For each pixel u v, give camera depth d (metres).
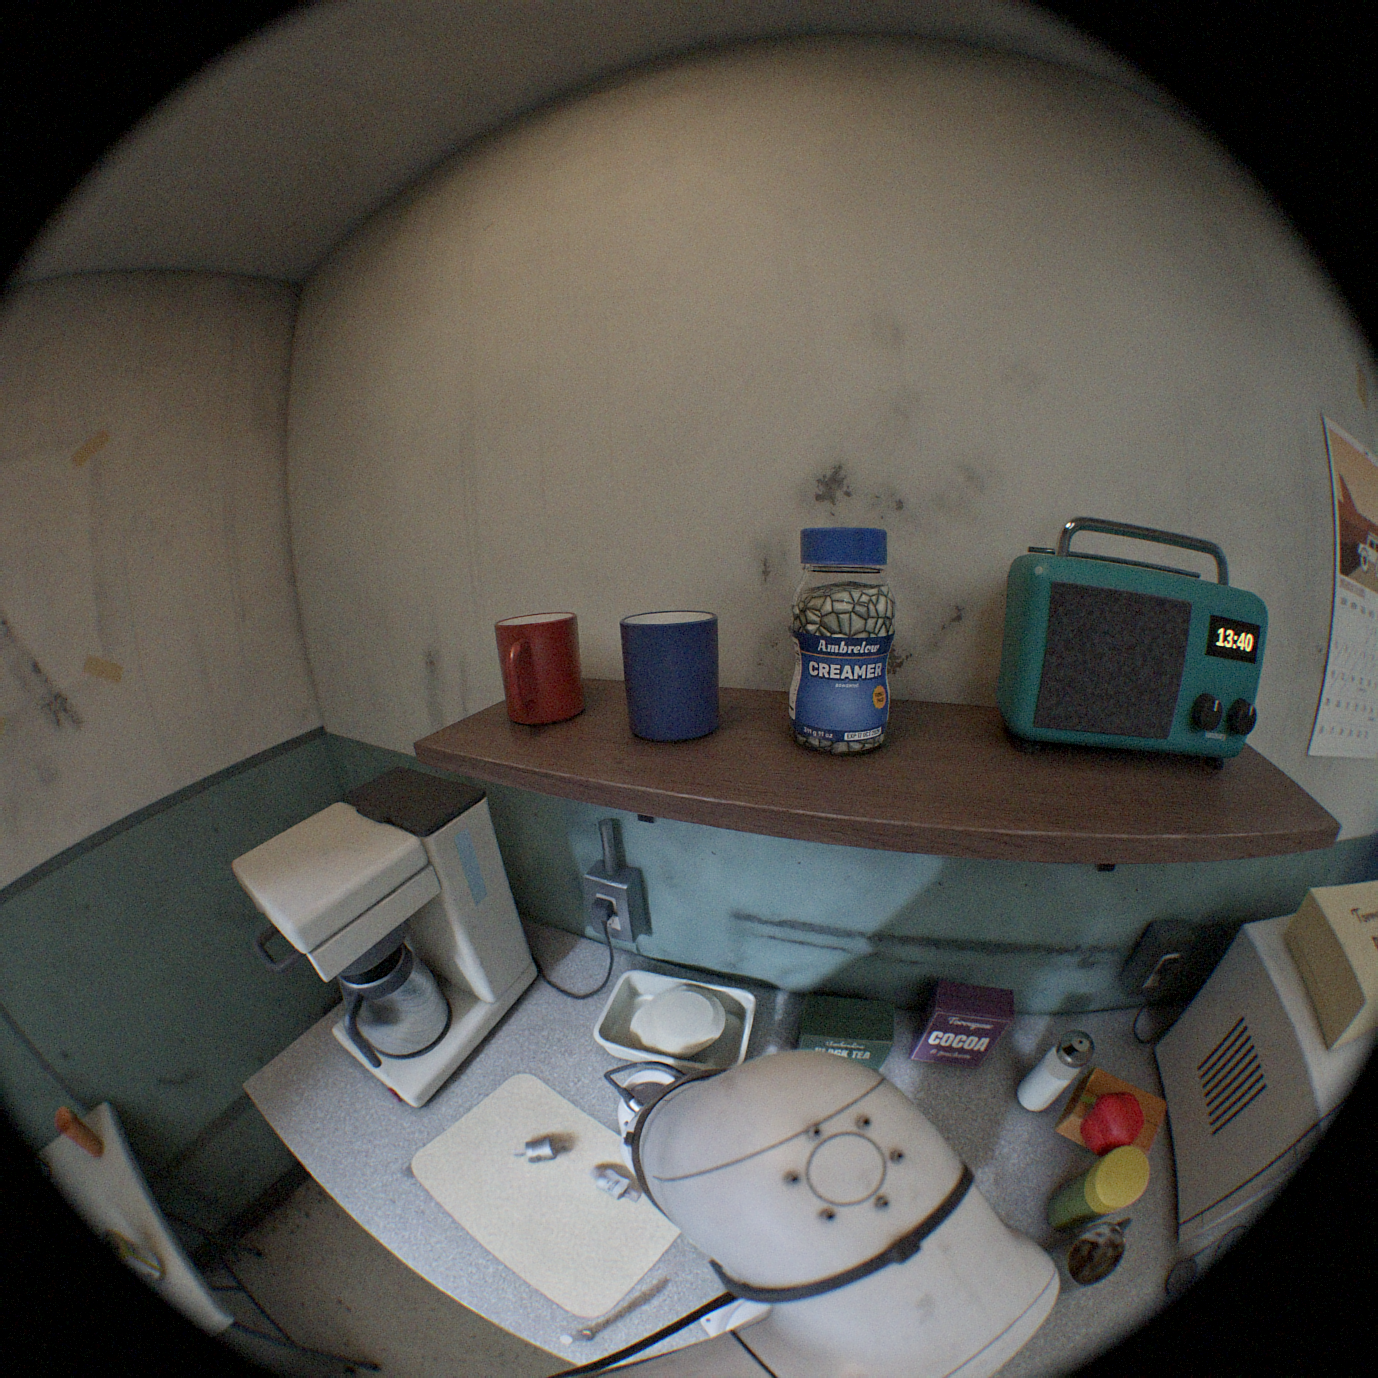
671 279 0.394
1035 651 0.272
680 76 0.248
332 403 0.654
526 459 0.534
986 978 0.493
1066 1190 0.174
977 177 0.212
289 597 0.847
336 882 0.372
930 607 0.412
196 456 0.552
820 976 0.600
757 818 0.278
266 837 0.804
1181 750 0.224
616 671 0.575
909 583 0.414
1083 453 0.297
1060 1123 0.276
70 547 0.322
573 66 0.233
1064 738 0.276
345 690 0.865
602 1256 0.248
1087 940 0.417
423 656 0.717
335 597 0.790
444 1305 0.351
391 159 0.346
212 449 0.583
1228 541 0.234
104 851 0.412
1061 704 0.268
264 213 0.315
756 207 0.327
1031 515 0.342
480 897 0.547
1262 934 0.184
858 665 0.310
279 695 0.845
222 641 0.699
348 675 0.842
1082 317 0.240
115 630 0.455
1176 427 0.230
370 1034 0.432
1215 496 0.228
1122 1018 0.383
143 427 0.408
